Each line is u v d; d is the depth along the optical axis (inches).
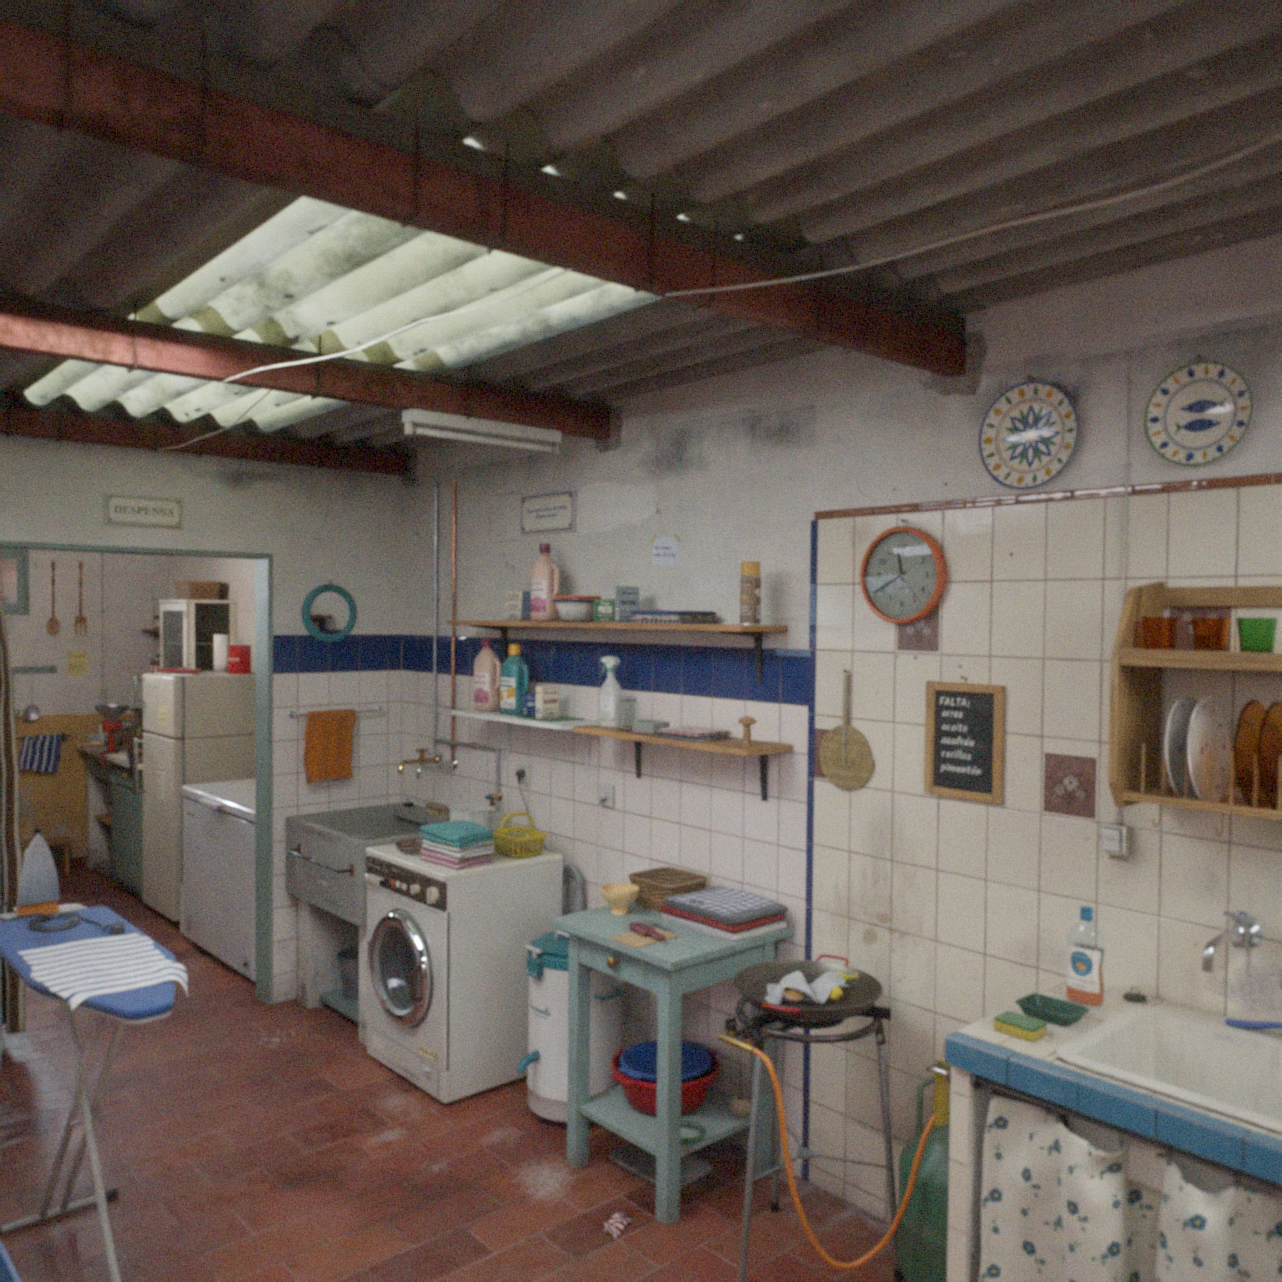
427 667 200.84
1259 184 85.41
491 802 182.01
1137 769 97.72
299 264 103.86
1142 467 102.09
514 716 168.36
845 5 62.31
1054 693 108.90
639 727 145.65
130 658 301.03
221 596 277.42
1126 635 95.49
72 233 91.85
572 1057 136.61
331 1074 163.56
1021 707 111.62
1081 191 83.42
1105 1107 81.38
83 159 81.79
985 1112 92.83
